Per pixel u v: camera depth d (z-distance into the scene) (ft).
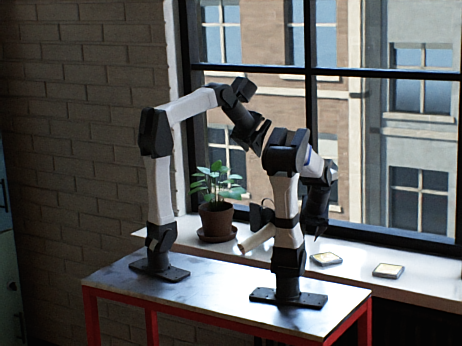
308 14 7.853
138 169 9.370
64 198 10.230
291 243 6.305
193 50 8.854
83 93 9.549
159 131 6.778
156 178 6.933
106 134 9.494
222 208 8.500
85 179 9.908
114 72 9.165
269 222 8.002
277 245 6.371
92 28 9.189
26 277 11.116
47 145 10.161
